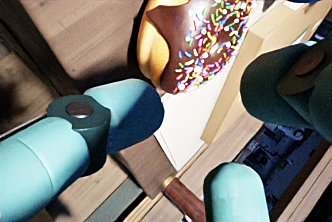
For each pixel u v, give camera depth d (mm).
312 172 749
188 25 152
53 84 593
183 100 333
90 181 783
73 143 65
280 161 5675
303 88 53
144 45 169
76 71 168
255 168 5819
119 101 80
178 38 155
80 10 141
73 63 161
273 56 69
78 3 137
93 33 158
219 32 210
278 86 61
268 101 68
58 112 71
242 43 367
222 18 162
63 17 135
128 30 181
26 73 957
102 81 195
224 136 807
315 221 5044
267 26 353
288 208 710
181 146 488
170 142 412
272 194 5571
